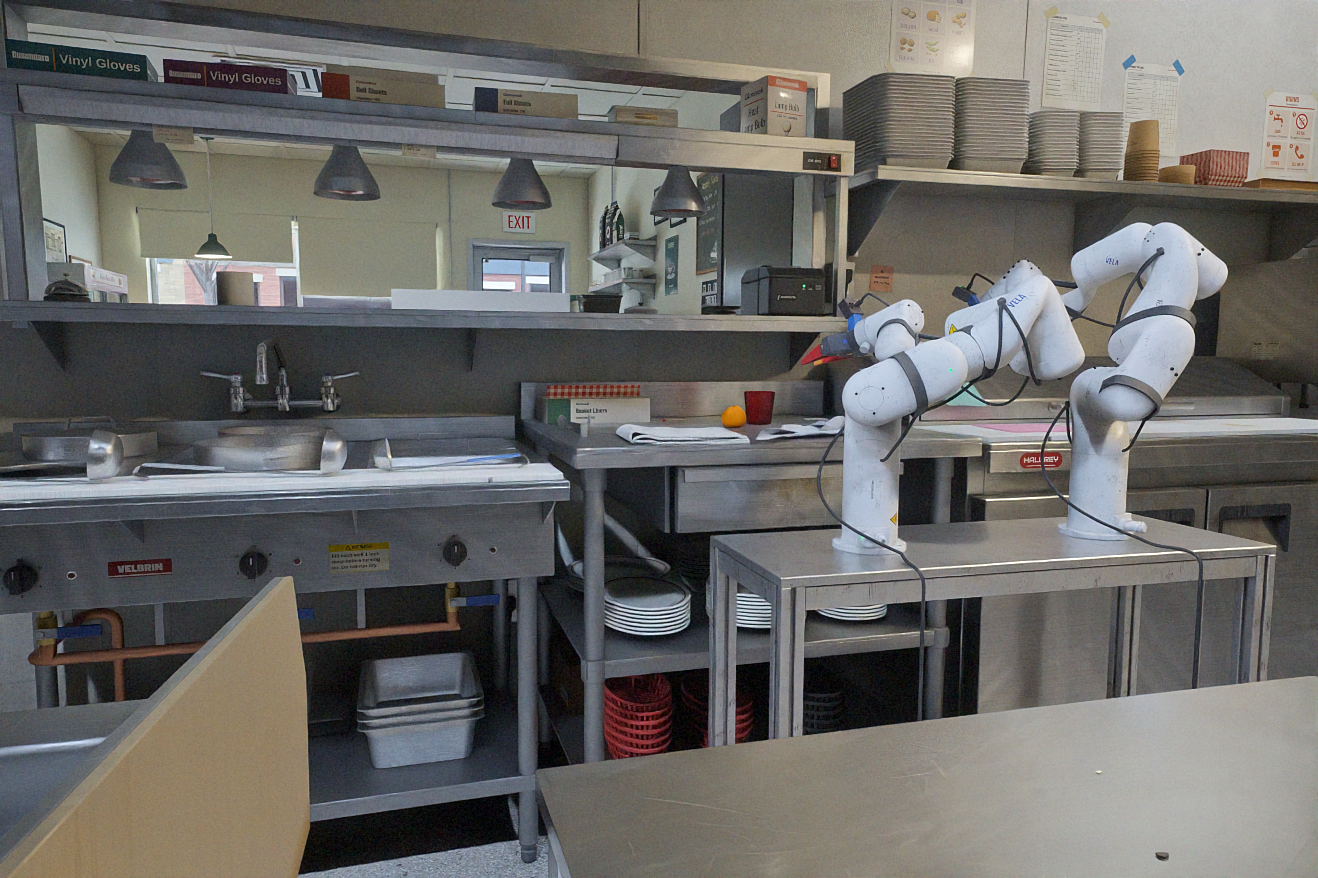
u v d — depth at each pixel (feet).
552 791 1.425
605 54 7.774
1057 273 9.321
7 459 6.018
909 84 7.637
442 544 5.766
